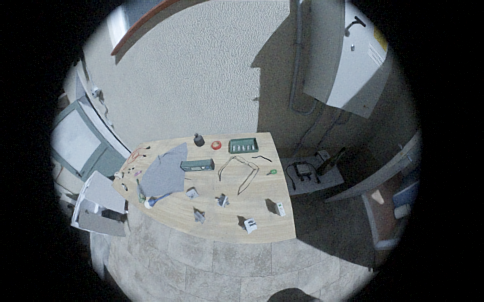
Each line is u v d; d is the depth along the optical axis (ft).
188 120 1.754
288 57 0.787
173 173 1.264
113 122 1.474
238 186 1.076
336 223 1.598
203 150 1.580
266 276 1.075
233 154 1.451
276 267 1.249
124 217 1.949
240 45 0.747
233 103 1.475
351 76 0.338
